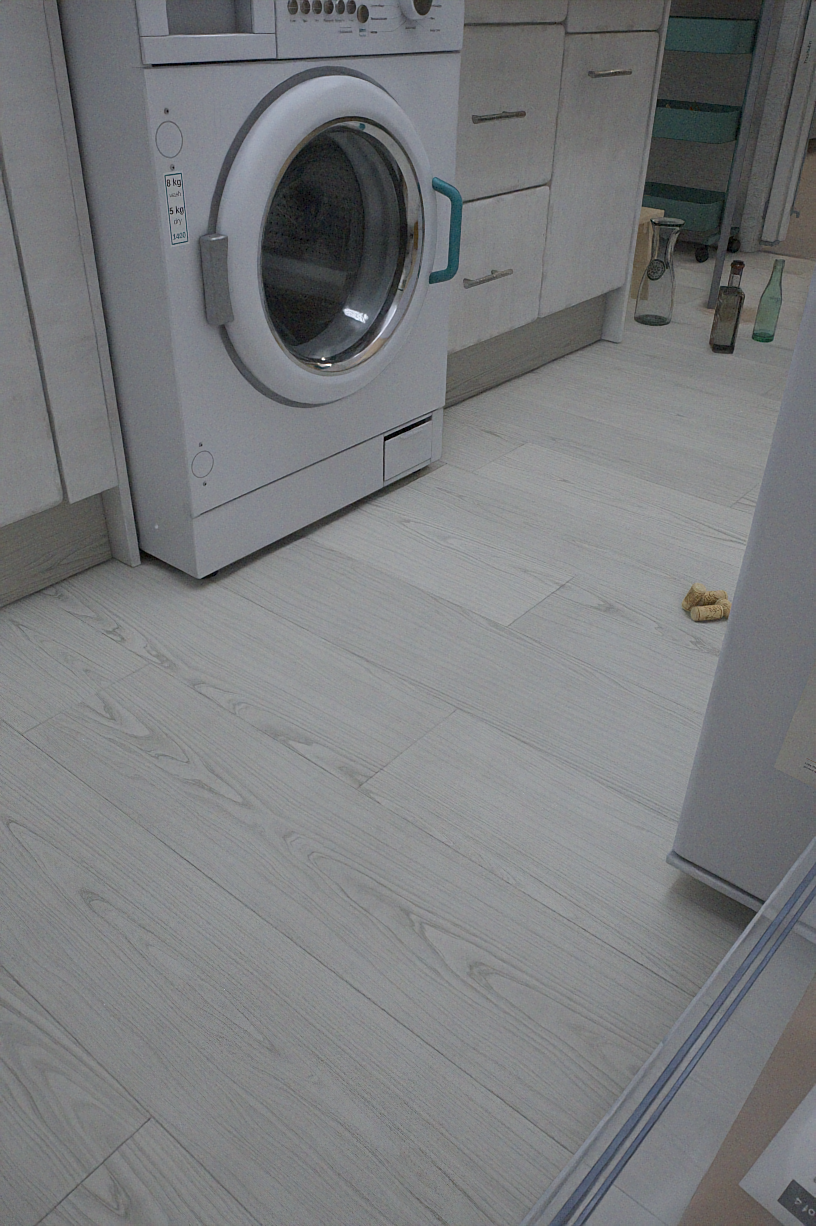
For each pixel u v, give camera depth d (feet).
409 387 5.492
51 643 4.397
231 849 3.388
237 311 4.183
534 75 6.056
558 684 4.233
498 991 2.937
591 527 5.468
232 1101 2.630
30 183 3.820
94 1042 2.765
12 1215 2.376
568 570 5.060
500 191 6.228
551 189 6.683
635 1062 2.754
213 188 3.970
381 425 5.418
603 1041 2.807
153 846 3.391
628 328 8.669
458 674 4.277
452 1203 2.424
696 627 4.638
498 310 6.695
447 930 3.122
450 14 4.653
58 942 3.046
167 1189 2.436
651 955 3.060
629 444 6.473
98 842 3.400
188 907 3.173
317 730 3.935
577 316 7.909
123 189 3.889
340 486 5.347
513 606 4.754
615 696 4.172
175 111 3.707
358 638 4.491
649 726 4.008
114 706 4.031
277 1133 2.560
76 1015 2.835
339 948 3.053
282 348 4.446
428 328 5.430
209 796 3.604
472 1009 2.884
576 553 5.213
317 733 3.919
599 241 7.423
